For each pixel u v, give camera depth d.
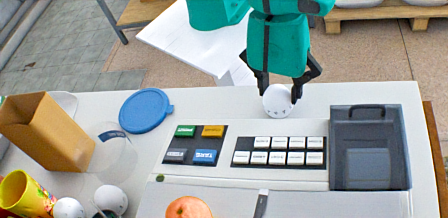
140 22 2.296
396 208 0.354
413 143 0.513
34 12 3.311
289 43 0.496
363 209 0.367
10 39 3.020
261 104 0.658
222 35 0.843
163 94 0.737
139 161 0.656
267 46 0.513
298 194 0.405
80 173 0.680
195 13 0.848
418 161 0.491
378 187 0.432
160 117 0.698
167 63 2.225
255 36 0.521
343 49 1.868
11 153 0.786
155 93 0.749
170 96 0.743
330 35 1.965
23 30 3.176
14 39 3.067
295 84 0.561
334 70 1.794
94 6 3.084
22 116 0.657
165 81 2.121
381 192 0.372
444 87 1.514
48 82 2.520
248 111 0.657
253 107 0.659
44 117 0.573
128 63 2.351
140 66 2.289
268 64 0.542
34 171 0.722
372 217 0.358
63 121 0.622
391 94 0.583
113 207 0.551
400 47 1.755
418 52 1.696
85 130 0.755
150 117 0.708
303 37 0.488
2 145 0.771
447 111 1.431
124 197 0.575
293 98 0.578
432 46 1.690
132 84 2.191
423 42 1.726
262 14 0.500
